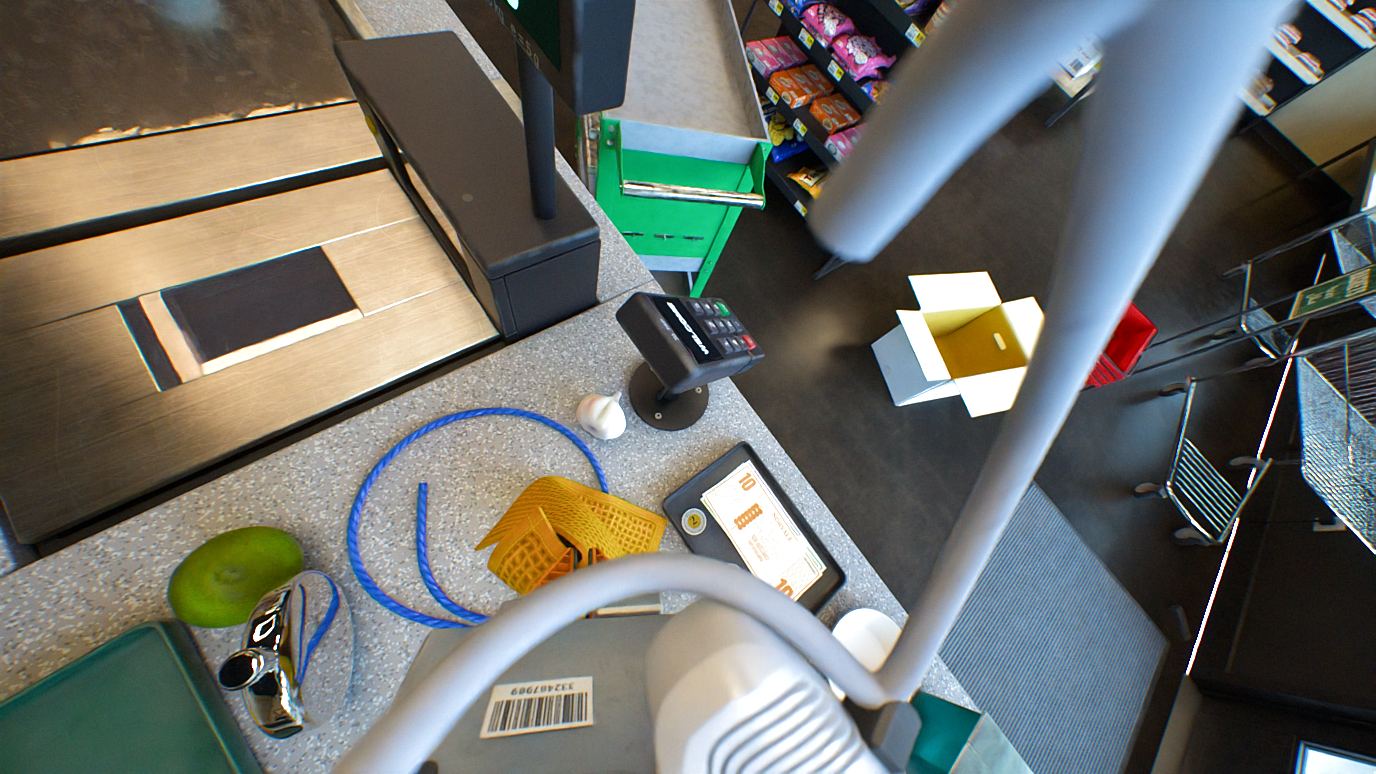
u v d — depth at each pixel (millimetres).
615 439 487
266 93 522
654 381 521
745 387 1556
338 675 318
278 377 417
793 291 1796
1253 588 1779
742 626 78
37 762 289
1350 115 4049
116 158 447
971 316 1771
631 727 122
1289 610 1631
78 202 422
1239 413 2421
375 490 404
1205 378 2081
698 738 67
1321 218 4065
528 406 473
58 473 348
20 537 329
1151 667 1603
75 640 317
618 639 158
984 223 2395
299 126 519
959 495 1651
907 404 1745
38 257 398
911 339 1454
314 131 522
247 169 481
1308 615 1579
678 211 1035
